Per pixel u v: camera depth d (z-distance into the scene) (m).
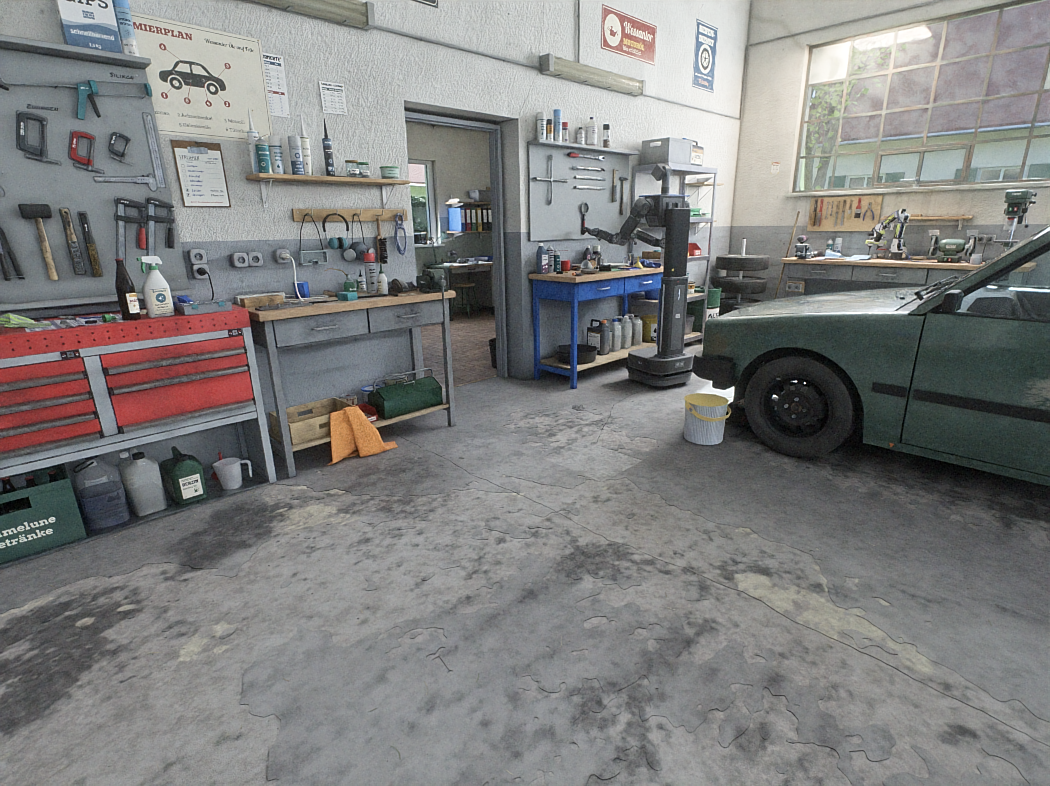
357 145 3.317
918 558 2.187
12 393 2.121
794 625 1.839
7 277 2.327
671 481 2.865
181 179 2.724
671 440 3.401
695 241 6.244
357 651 1.752
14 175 2.298
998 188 4.946
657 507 2.610
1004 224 4.970
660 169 4.156
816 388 2.985
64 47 2.239
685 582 2.066
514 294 4.589
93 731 1.488
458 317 8.004
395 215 3.559
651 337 5.537
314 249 3.260
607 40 4.608
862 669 1.655
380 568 2.176
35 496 2.252
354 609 1.947
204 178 2.791
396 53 3.366
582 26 4.386
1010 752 1.391
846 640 1.770
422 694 1.588
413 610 1.938
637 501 2.668
